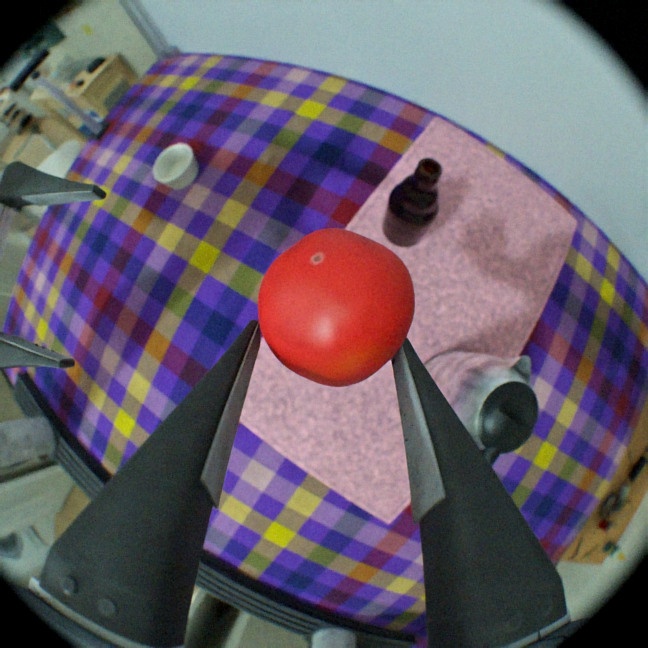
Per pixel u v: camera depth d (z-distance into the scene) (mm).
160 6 373
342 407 464
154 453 65
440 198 473
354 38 390
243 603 411
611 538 416
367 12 312
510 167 463
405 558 431
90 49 680
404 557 431
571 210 447
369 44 392
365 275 93
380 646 371
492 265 456
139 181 544
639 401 390
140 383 505
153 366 505
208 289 504
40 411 483
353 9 315
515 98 332
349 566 440
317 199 498
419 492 78
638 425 452
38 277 565
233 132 529
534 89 286
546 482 412
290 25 405
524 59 245
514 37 217
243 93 538
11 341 118
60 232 565
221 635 919
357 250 97
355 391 464
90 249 545
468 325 453
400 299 97
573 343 430
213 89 549
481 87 359
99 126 562
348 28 369
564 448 414
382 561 435
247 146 522
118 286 527
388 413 456
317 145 507
